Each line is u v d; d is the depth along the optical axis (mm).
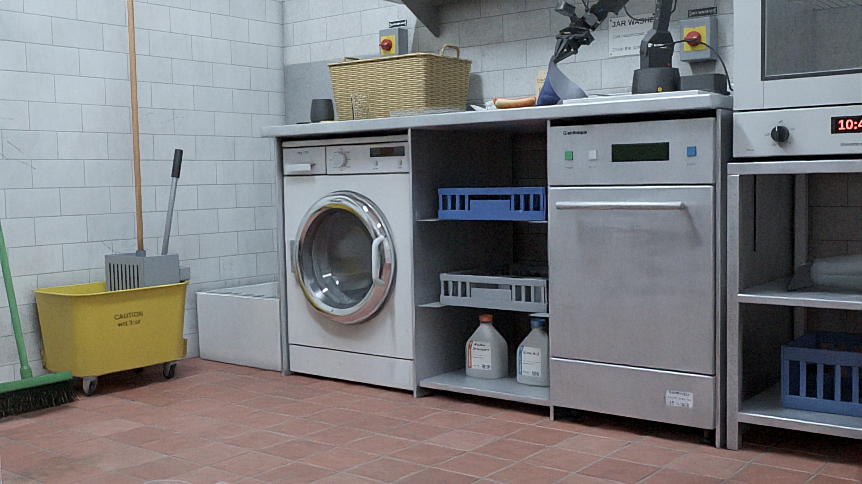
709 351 2384
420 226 3013
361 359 3194
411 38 3697
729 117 2391
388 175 3060
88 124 3409
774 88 2270
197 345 3822
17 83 3195
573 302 2619
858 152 2163
